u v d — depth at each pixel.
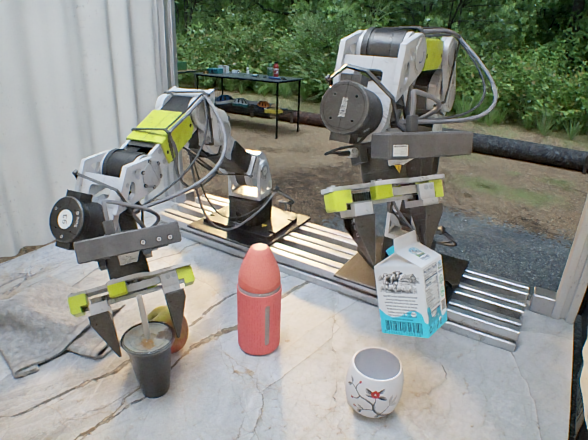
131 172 0.550
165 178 1.206
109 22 0.971
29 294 0.672
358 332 0.716
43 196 0.930
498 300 0.743
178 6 11.279
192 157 0.782
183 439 0.510
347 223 0.514
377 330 0.722
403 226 0.771
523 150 5.070
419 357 0.662
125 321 0.716
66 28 0.878
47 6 0.838
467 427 0.539
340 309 0.775
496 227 3.254
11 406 0.535
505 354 0.671
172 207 1.185
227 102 6.242
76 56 0.917
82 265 0.879
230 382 0.601
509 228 3.245
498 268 2.660
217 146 0.760
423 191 0.526
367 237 0.494
